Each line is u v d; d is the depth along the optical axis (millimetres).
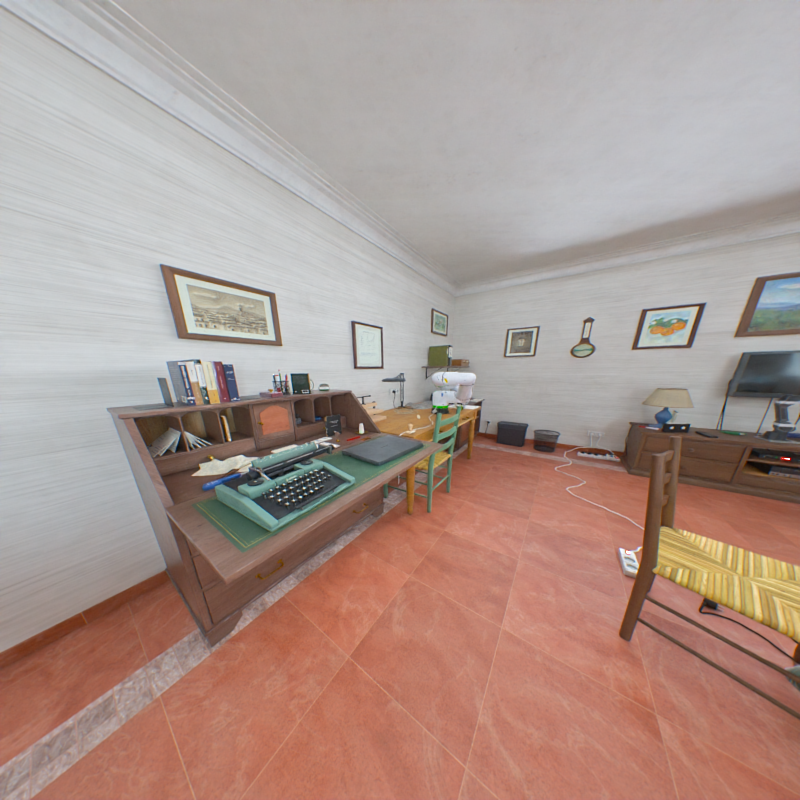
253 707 692
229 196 1084
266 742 627
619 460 2452
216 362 949
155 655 821
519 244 2038
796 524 1467
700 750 607
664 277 2136
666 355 2241
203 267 1049
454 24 733
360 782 565
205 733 643
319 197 1397
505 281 2796
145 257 907
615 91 915
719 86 901
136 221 876
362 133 1068
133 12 702
